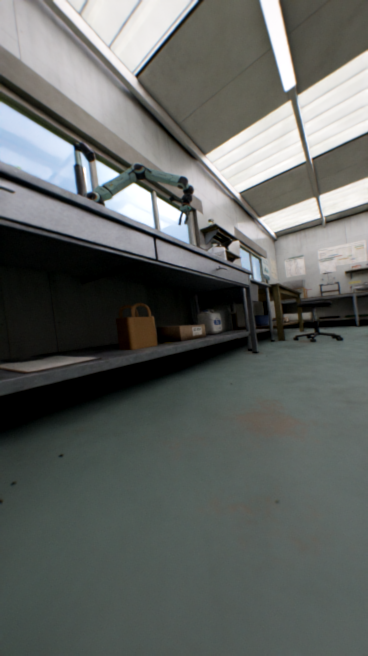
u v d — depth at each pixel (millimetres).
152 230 838
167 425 599
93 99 1462
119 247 725
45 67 1222
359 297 4417
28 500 364
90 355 867
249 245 3777
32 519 326
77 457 477
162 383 1031
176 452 471
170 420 629
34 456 493
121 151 1615
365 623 194
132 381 1107
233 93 1873
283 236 5170
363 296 4336
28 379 535
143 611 212
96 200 981
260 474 387
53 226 561
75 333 1222
